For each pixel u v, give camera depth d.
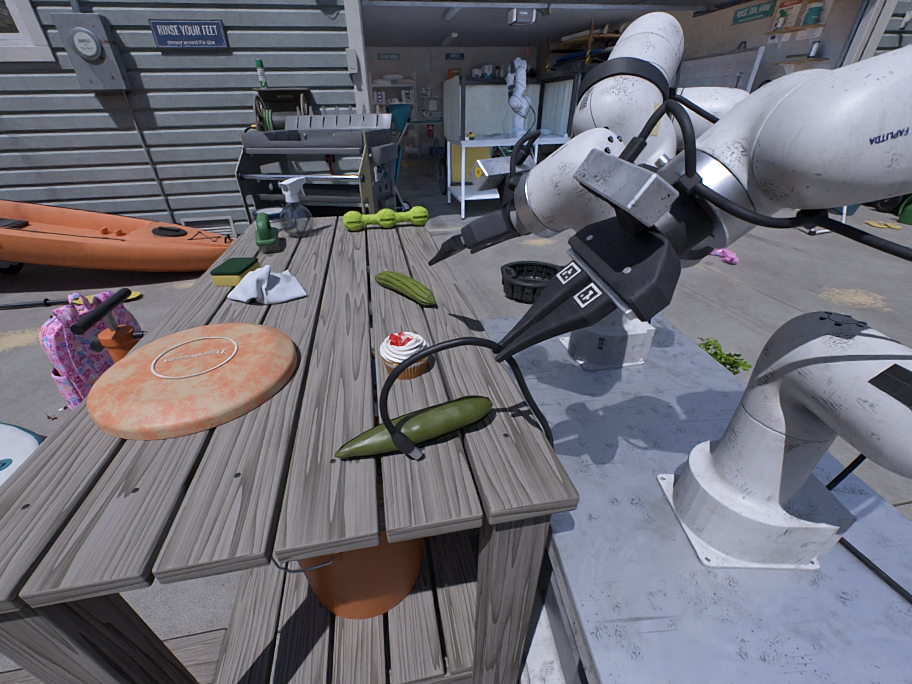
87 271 3.285
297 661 0.724
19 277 3.193
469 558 0.883
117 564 0.317
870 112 0.196
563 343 0.851
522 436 0.431
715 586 0.422
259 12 2.904
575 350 0.800
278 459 0.409
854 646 0.373
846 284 2.739
